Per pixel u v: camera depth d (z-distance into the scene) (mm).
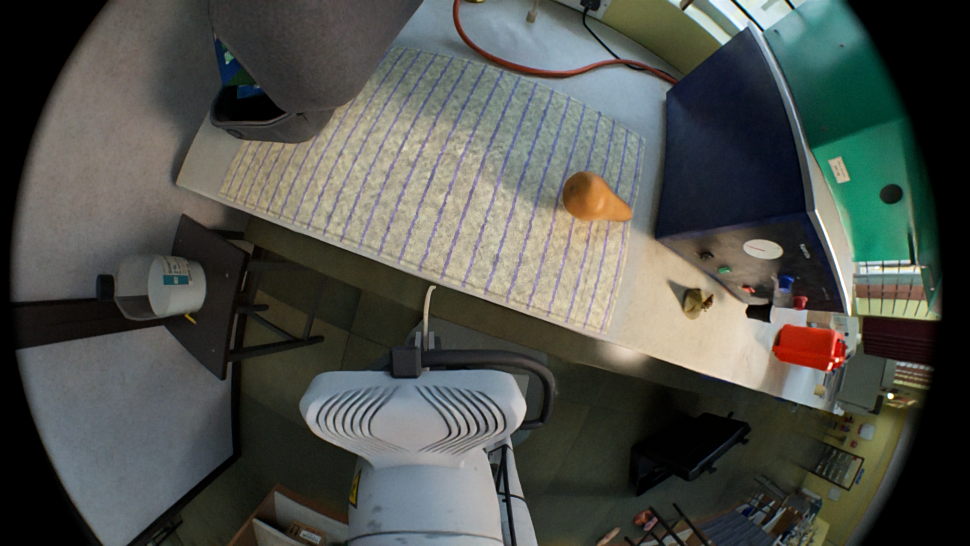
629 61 356
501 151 346
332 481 1045
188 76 279
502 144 346
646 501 1217
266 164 314
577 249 356
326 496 1039
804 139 93
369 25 160
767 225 162
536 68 345
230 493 961
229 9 55
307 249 614
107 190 172
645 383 1184
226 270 433
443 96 338
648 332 373
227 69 112
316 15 100
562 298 354
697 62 333
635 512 1211
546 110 352
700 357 387
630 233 369
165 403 472
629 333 370
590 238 357
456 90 340
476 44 347
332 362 1052
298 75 146
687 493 1263
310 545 797
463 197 342
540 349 667
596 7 305
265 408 1014
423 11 338
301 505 948
